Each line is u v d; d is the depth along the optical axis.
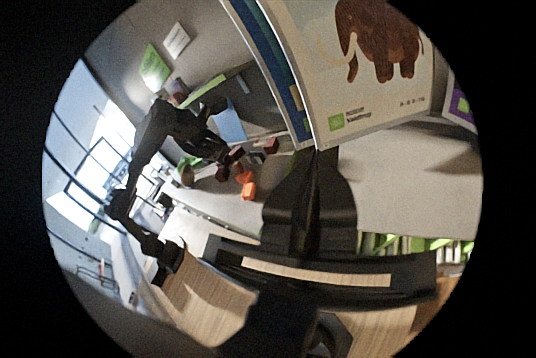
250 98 0.691
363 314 0.170
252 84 0.610
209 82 0.424
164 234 0.662
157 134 0.175
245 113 0.798
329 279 0.265
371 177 0.400
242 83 0.614
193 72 0.635
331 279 0.263
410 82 0.206
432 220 0.209
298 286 0.064
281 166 0.603
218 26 0.368
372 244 0.393
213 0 0.248
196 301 0.346
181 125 0.186
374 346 0.099
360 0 0.085
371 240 0.402
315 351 0.120
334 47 0.192
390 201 0.321
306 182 0.097
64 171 0.700
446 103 0.177
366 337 0.127
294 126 0.392
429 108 0.246
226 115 0.836
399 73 0.198
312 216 1.018
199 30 0.392
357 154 0.483
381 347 0.088
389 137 0.447
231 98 0.733
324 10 0.128
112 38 0.351
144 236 0.411
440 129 0.283
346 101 0.288
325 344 0.127
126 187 0.219
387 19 0.098
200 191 0.771
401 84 0.220
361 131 0.353
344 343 0.137
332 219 0.063
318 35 0.176
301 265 0.063
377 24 0.120
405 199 0.295
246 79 0.595
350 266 0.052
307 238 0.986
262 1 0.123
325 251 0.061
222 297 0.334
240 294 0.324
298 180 0.093
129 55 0.542
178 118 0.205
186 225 0.622
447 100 0.166
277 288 0.058
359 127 0.343
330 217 0.063
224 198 0.636
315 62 0.224
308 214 0.108
